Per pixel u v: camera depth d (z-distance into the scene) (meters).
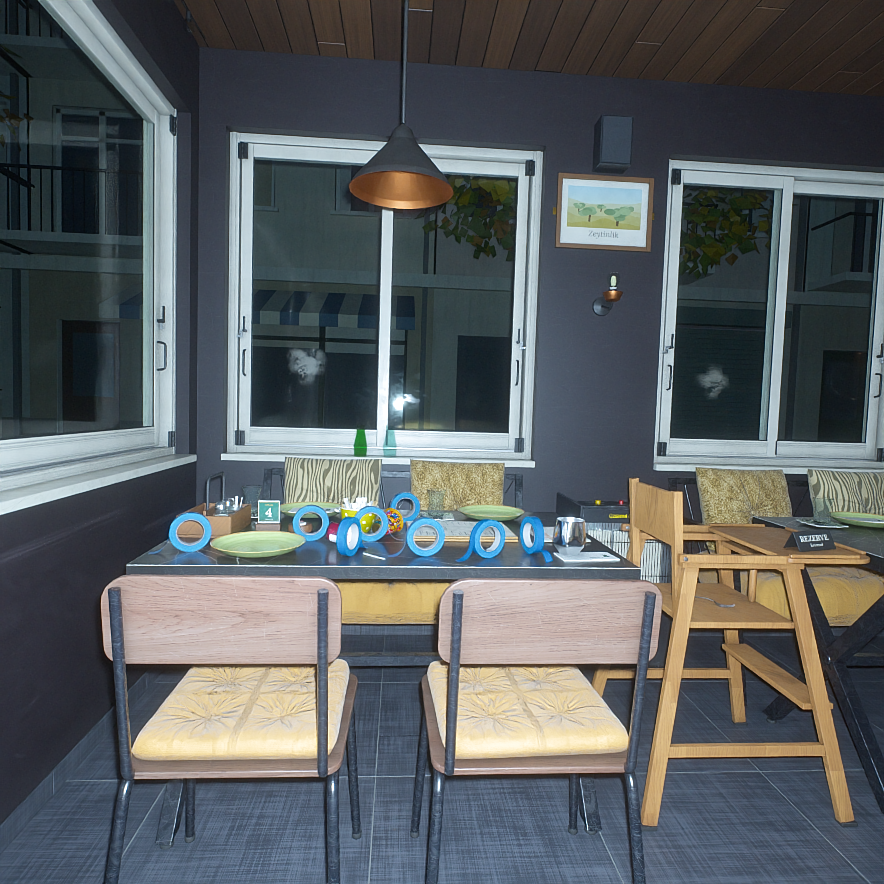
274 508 1.711
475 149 2.813
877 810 1.685
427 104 2.727
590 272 2.826
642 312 2.856
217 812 1.593
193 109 2.589
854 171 2.949
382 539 1.646
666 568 2.501
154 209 2.476
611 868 1.440
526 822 1.591
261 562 1.374
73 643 1.734
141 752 1.069
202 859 1.429
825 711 1.627
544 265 2.809
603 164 2.704
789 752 1.617
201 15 2.423
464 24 2.428
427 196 1.798
